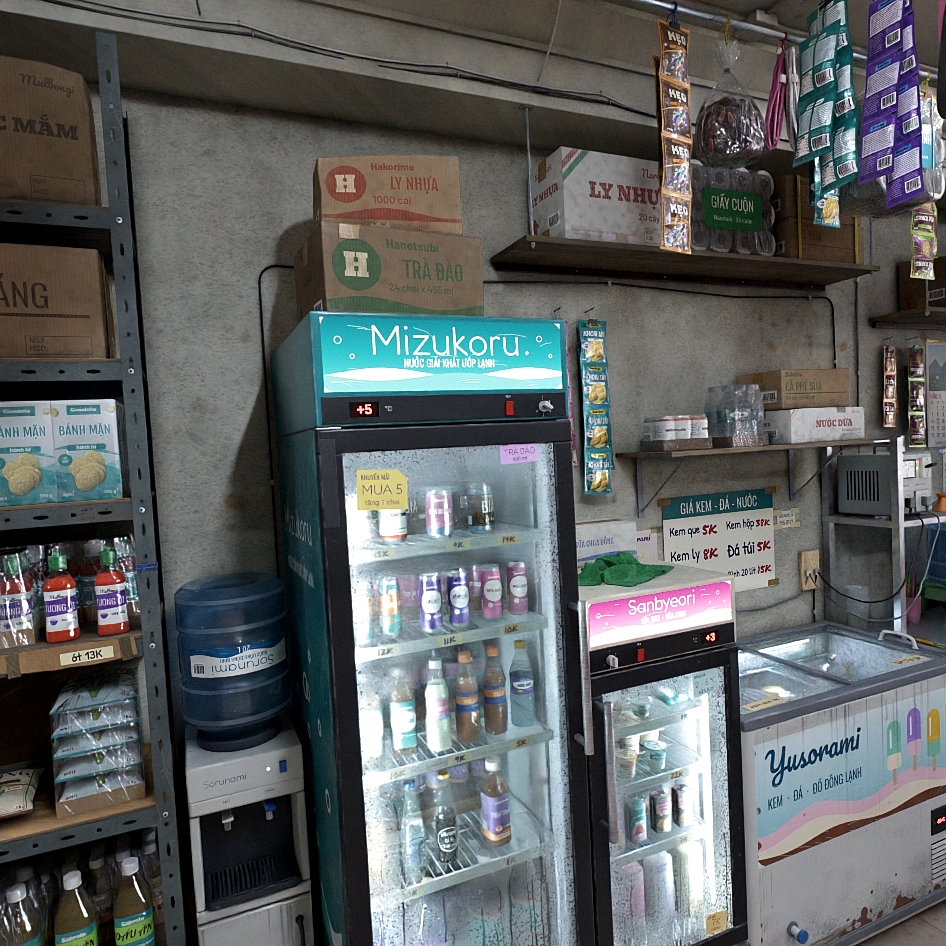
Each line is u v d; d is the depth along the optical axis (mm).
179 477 1810
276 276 1900
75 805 1434
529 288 2228
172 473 1803
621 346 2383
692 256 2214
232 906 1598
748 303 2620
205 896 1630
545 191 2090
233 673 1601
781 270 2473
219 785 1579
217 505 1851
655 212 2147
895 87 1452
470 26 1834
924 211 2182
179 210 1795
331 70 1709
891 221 2947
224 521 1859
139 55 1603
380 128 2012
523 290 2219
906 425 3018
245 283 1867
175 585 1812
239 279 1861
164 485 1796
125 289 1416
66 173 1402
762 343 2655
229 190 1845
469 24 1829
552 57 1960
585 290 2317
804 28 2118
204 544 1839
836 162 1603
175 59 1627
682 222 1763
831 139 1579
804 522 2771
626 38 1998
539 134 2124
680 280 2455
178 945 1487
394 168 1614
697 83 2163
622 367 2386
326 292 1505
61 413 1398
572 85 1989
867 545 2931
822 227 2446
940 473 3123
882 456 2590
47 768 1666
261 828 1739
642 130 2135
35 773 1557
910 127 1450
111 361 1413
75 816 1428
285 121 1901
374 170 1601
